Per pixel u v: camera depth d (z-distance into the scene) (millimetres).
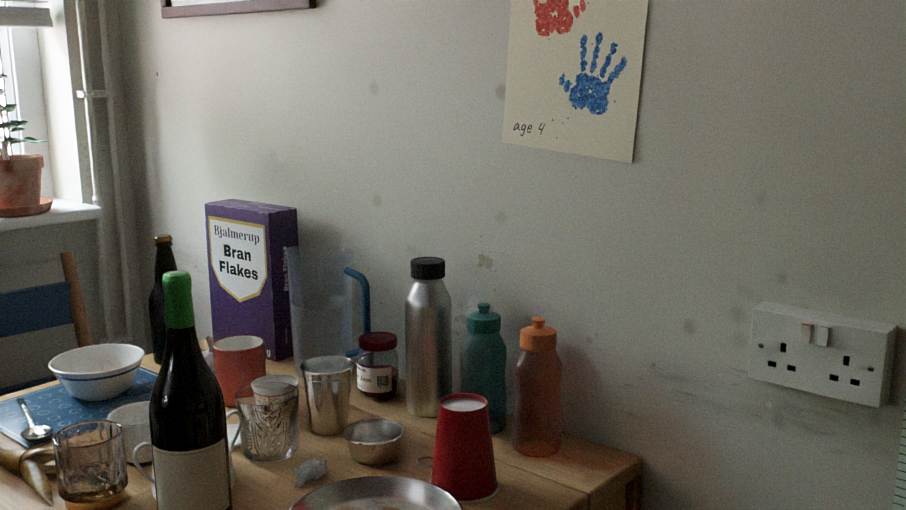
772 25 962
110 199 1912
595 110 1126
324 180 1508
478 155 1271
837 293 964
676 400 1121
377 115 1396
